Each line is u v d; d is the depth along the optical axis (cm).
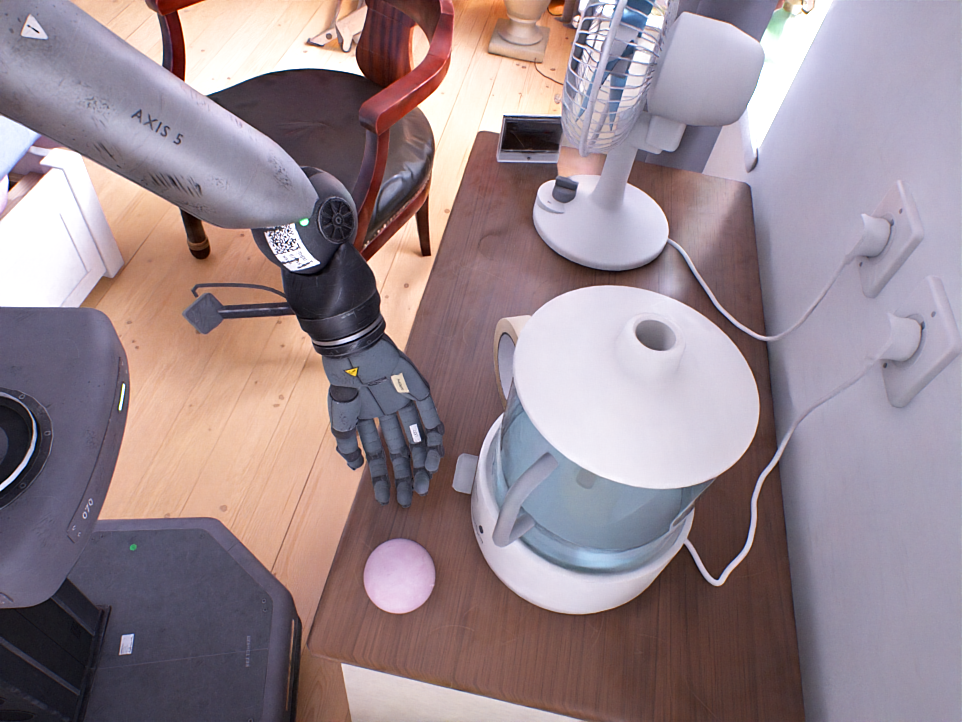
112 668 106.6
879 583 54.7
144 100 37.1
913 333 54.7
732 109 71.1
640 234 88.6
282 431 164.7
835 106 83.6
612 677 57.0
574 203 90.0
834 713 57.0
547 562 52.4
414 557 55.2
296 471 158.6
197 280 191.7
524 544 54.4
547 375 44.6
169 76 39.0
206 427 163.3
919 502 52.0
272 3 292.7
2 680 82.1
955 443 49.5
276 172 43.8
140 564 116.8
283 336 182.5
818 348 74.2
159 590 114.5
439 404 72.2
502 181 96.6
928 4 66.7
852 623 57.2
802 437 73.4
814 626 62.9
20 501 55.3
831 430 67.6
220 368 174.2
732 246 92.8
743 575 63.7
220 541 120.7
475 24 299.0
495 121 254.6
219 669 108.0
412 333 77.9
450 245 87.4
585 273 86.7
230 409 167.1
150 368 172.1
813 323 76.7
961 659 44.5
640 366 42.6
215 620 112.4
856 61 80.3
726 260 90.9
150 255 195.8
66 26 34.0
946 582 47.3
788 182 93.8
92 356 64.6
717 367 45.9
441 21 143.1
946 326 52.0
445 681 55.9
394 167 157.4
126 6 279.3
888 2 75.4
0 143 142.2
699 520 66.8
